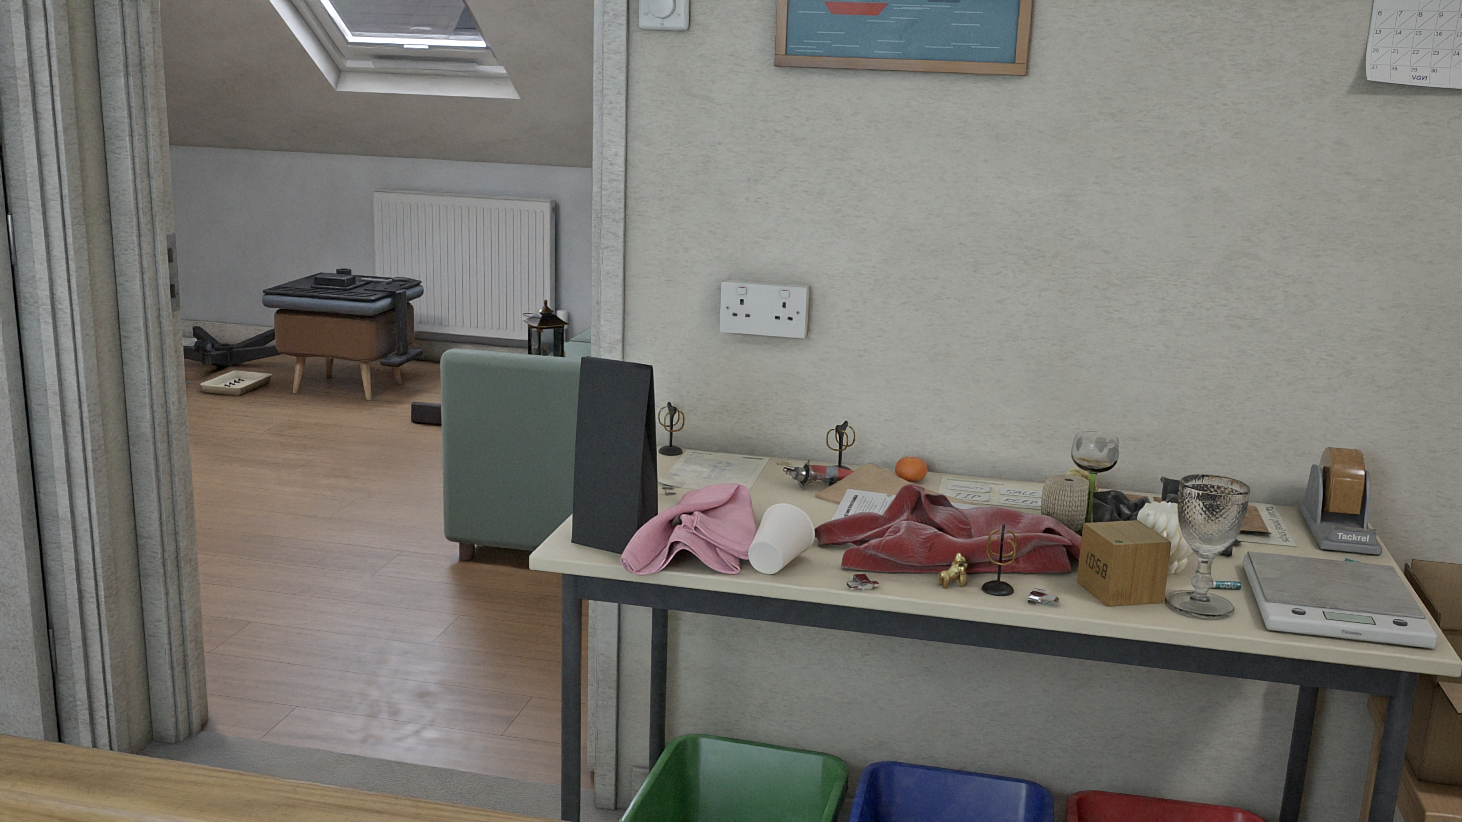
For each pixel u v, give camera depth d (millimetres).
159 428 2754
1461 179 2130
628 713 2677
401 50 5499
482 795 2761
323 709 3085
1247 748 2425
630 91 2378
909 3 2227
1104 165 2239
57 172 2491
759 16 2300
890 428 2424
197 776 861
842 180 2336
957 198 2302
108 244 2646
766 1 2291
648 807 2314
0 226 2515
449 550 4045
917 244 2335
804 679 2578
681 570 1928
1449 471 2239
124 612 2796
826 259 2375
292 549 4013
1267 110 2166
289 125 5999
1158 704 2441
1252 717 2410
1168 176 2222
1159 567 1854
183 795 839
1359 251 2187
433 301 6140
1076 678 2462
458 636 3477
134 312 2681
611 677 2649
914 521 2025
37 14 2422
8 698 2750
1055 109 2234
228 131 6136
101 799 835
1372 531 2064
